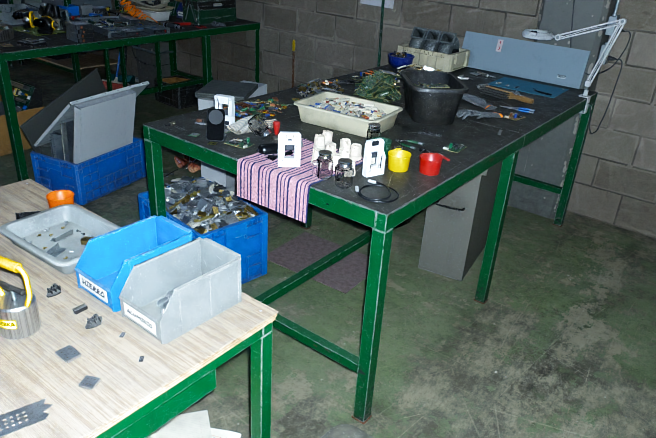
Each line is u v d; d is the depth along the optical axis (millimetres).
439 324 2823
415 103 2669
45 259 1515
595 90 3720
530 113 2982
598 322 2916
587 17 3418
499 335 2774
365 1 4511
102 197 3840
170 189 3017
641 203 3772
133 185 4036
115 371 1228
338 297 2976
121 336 1328
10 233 1613
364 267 3242
